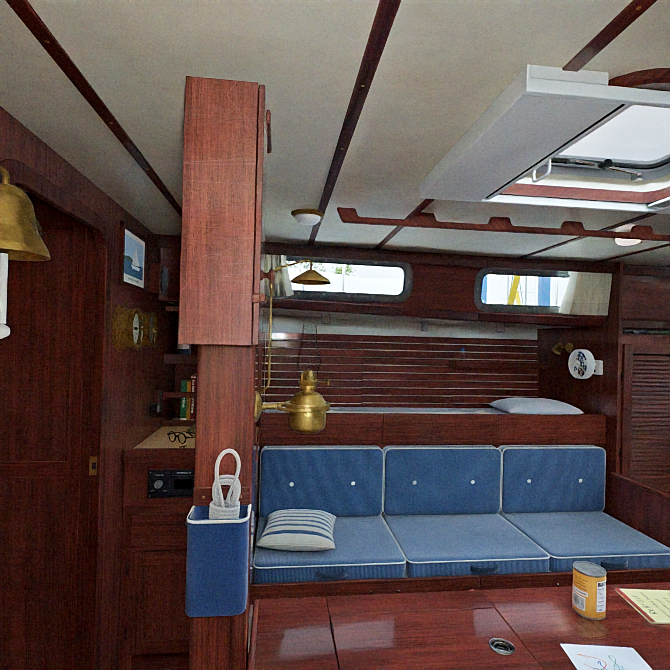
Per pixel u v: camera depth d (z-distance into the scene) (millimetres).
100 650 1687
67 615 1661
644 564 2200
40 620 1655
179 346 2614
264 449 2490
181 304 818
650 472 2774
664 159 1459
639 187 1521
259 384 2602
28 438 1653
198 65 856
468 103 967
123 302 1868
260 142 838
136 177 1475
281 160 1303
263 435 2546
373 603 1189
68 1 699
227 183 829
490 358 3495
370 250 2507
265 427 2547
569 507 2692
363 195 1599
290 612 1141
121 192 1635
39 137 1190
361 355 3312
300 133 1129
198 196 823
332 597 1212
